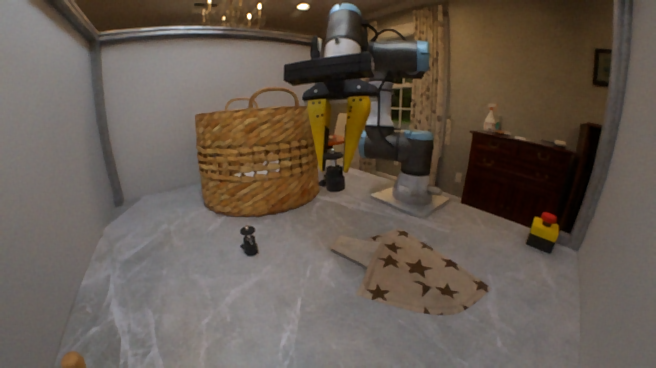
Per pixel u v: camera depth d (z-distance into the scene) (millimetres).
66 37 280
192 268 376
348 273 381
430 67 2105
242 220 564
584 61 972
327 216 587
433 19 1879
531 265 344
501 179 1567
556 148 1134
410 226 529
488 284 321
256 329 267
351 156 317
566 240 377
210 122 513
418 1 1973
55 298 191
